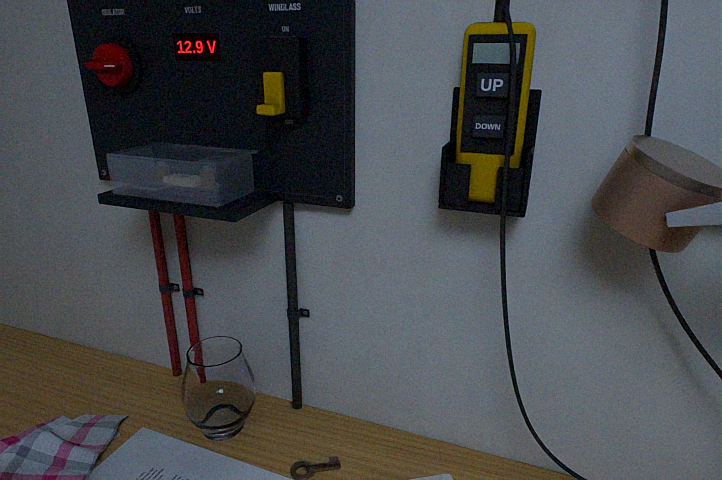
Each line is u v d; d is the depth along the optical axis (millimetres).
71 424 612
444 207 467
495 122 428
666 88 410
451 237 520
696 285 451
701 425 491
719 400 477
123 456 580
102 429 609
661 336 477
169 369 742
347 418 644
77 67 623
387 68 486
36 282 796
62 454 558
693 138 415
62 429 599
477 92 426
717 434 488
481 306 533
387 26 473
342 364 627
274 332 650
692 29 392
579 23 417
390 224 540
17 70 661
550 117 449
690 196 349
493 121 429
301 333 635
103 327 773
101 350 788
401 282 559
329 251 579
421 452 590
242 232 616
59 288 780
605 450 537
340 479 551
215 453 585
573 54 426
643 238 374
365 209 545
